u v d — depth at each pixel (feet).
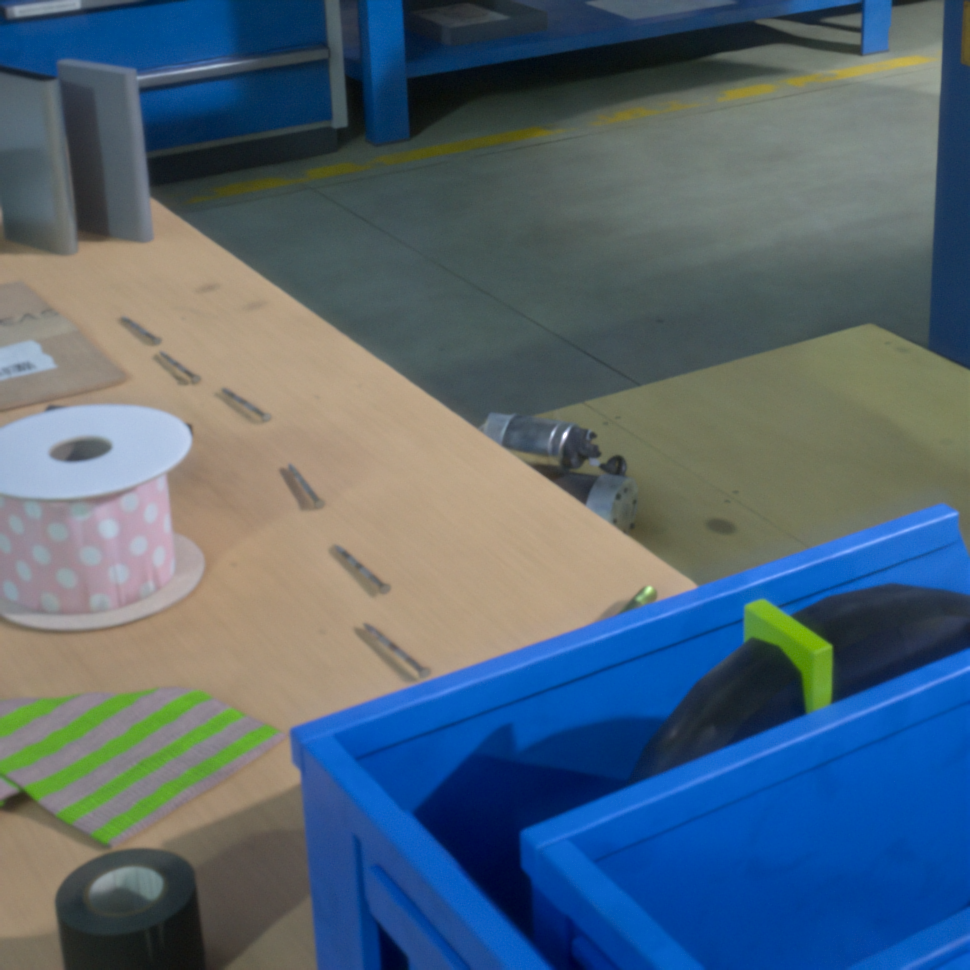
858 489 8.364
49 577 3.292
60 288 4.747
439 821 2.179
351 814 1.950
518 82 15.753
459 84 15.703
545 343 10.790
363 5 13.825
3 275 4.829
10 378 4.215
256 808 2.835
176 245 5.024
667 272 11.794
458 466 3.851
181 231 5.122
